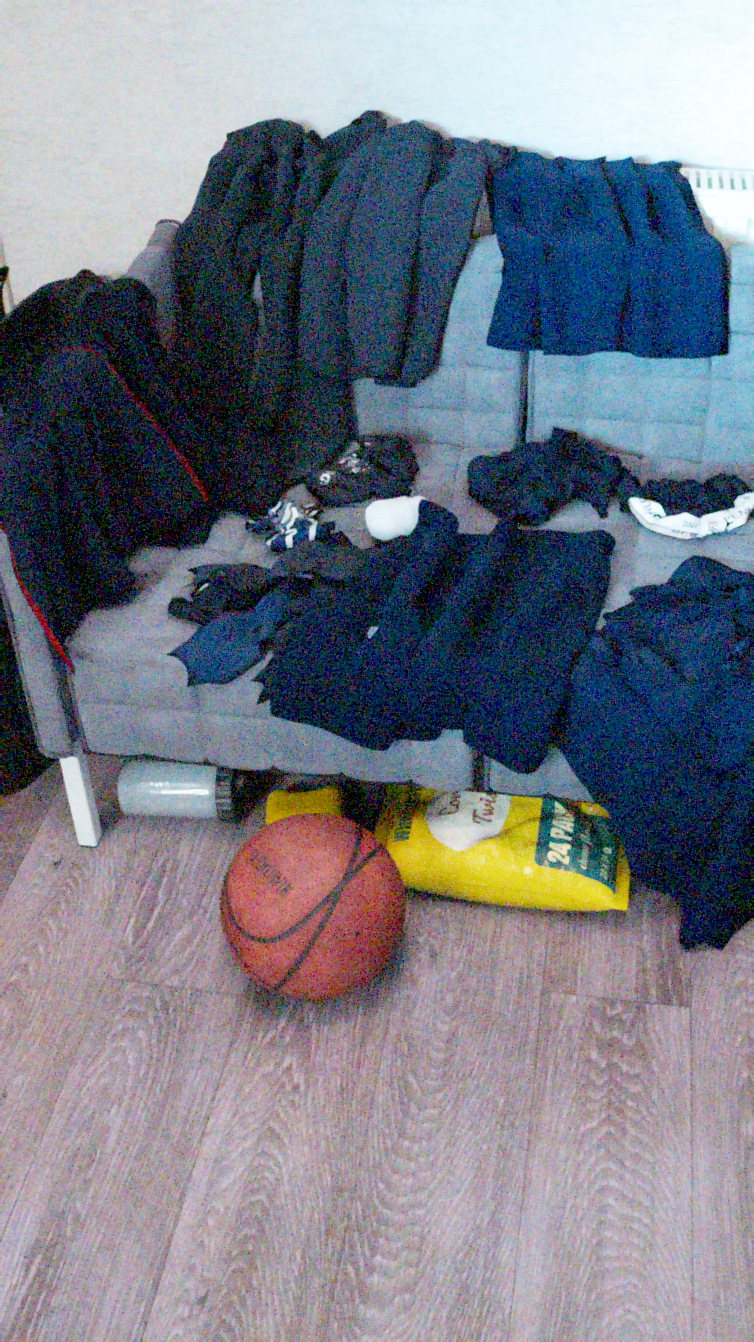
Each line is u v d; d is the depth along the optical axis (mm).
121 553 1842
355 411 2134
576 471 1983
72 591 1760
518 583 1806
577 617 1740
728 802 1676
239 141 2134
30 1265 1496
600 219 1974
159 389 1897
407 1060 1702
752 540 1895
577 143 2110
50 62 2165
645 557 1872
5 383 2013
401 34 2053
